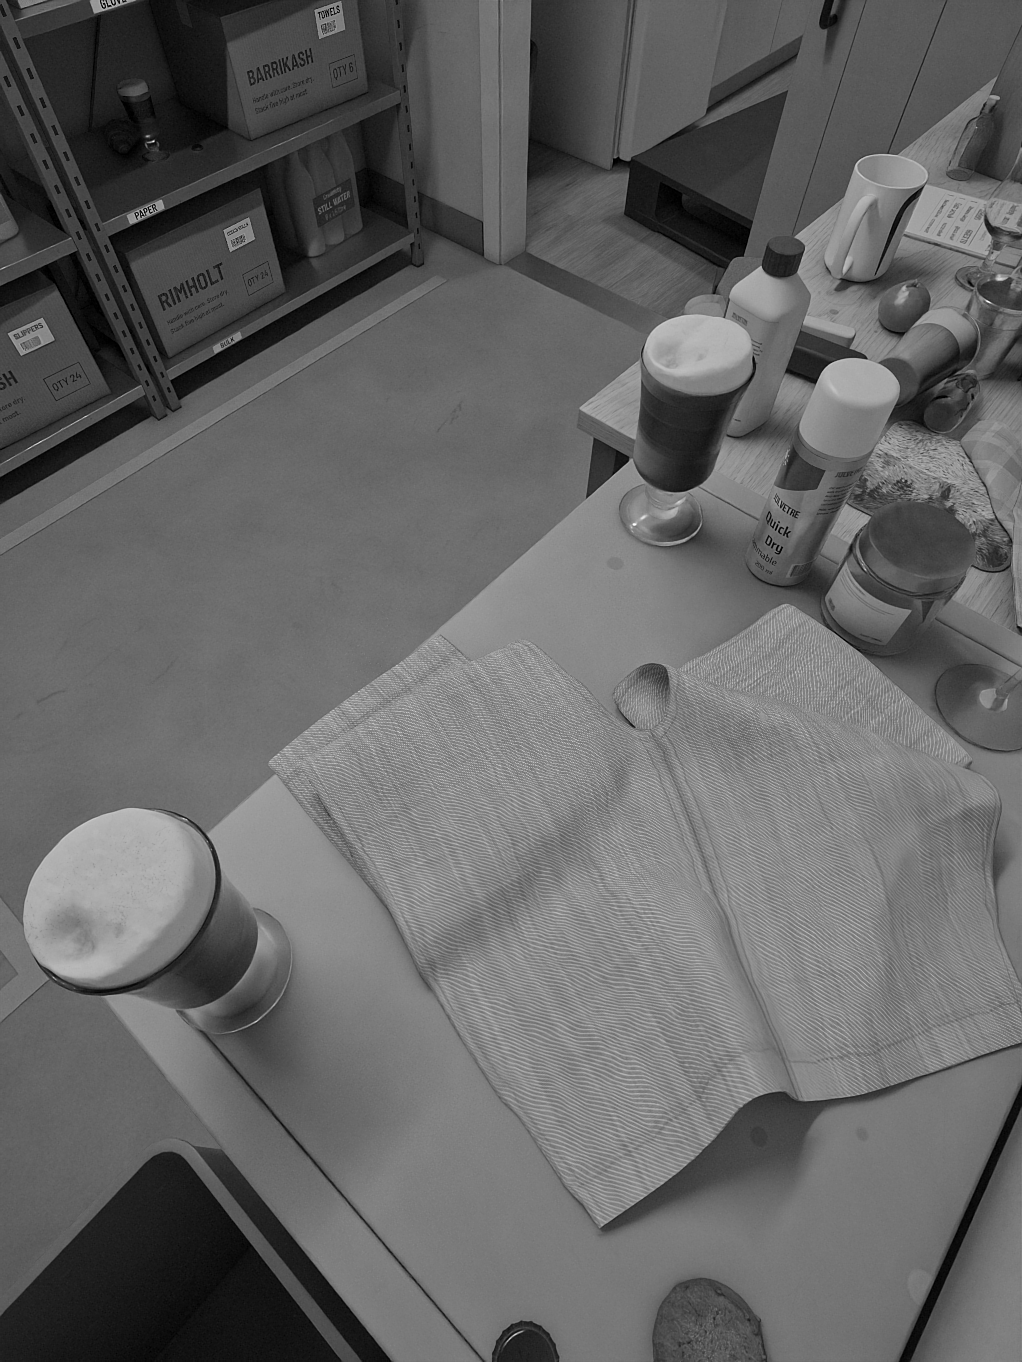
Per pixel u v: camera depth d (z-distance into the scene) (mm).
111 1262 712
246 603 1838
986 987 431
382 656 1756
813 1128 396
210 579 1878
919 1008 421
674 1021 399
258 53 1903
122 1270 749
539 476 2077
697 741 480
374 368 2328
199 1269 982
